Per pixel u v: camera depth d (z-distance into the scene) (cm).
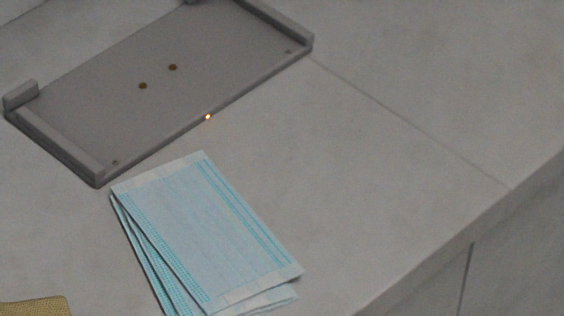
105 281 122.1
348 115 133.9
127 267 123.0
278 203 126.8
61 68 141.6
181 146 132.7
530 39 139.6
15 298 121.6
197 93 135.7
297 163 130.0
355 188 127.3
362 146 130.9
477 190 126.0
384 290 119.2
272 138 132.5
